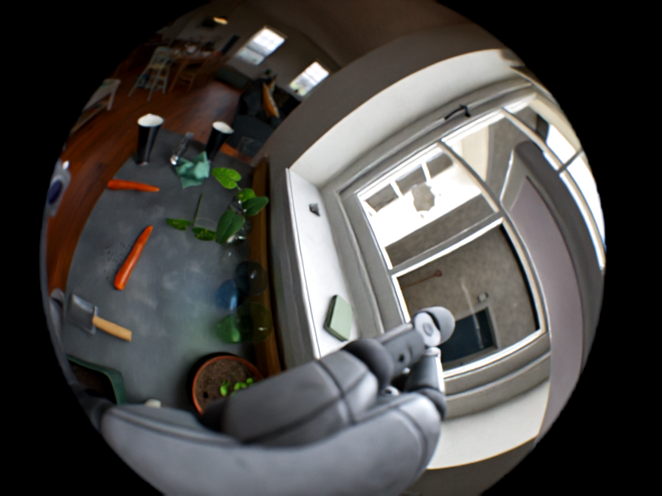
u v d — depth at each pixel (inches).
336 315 12.96
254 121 64.26
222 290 14.56
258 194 21.10
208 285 13.63
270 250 18.33
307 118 21.17
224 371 9.63
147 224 10.21
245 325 14.77
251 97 49.52
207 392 7.83
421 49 7.54
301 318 12.05
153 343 7.54
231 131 17.14
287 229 15.69
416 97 11.71
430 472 2.77
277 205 18.14
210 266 14.54
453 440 4.50
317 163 20.02
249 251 18.71
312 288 13.44
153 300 8.96
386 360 2.08
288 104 122.84
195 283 12.67
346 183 21.47
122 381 3.46
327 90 20.03
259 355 13.46
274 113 62.35
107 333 4.37
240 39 58.55
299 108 25.66
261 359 13.14
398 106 13.18
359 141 17.76
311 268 14.48
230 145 71.90
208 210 16.60
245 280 17.08
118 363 4.16
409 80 9.75
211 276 14.23
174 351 8.66
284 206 17.12
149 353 6.88
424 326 2.83
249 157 81.93
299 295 12.69
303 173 21.08
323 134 16.59
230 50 69.63
